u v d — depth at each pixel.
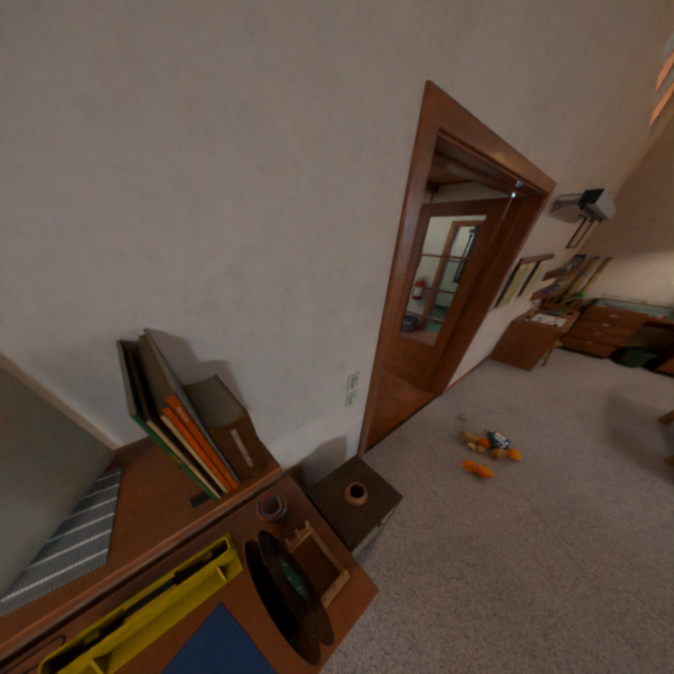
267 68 0.314
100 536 0.328
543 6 0.561
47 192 0.256
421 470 1.643
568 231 2.168
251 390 0.620
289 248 0.473
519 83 0.652
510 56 0.578
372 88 0.412
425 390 2.505
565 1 0.598
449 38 0.454
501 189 1.101
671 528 1.352
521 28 0.553
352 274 0.631
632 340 3.348
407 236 0.671
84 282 0.311
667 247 2.801
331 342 0.734
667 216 2.709
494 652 0.927
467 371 2.740
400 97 0.454
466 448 1.826
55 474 0.338
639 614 1.034
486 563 1.181
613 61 0.941
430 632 0.969
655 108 2.069
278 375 0.657
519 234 1.399
